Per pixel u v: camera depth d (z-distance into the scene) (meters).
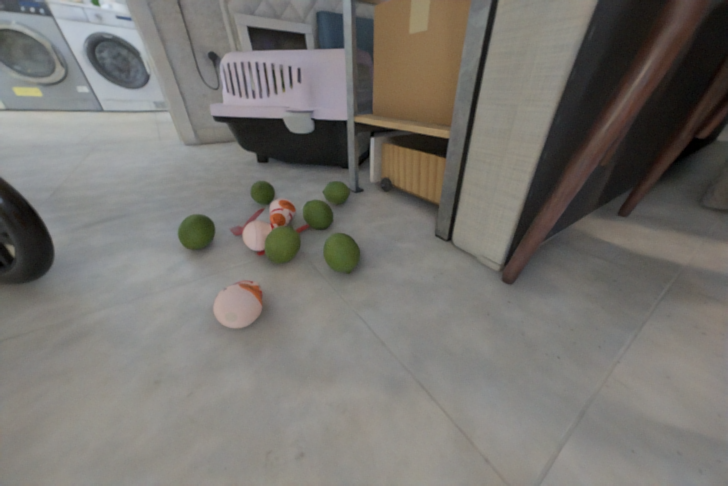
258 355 0.313
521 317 0.365
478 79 0.397
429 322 0.357
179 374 0.293
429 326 0.351
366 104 1.045
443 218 0.528
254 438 0.240
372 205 0.706
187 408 0.263
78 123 2.028
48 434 0.249
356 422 0.251
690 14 0.258
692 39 0.504
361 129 0.735
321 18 1.386
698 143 1.103
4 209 0.356
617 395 0.276
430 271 0.456
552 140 0.354
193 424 0.251
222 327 0.349
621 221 0.624
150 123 2.170
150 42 1.201
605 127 0.309
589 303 0.389
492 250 0.445
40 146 1.299
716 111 0.484
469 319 0.362
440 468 0.221
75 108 2.742
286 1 1.325
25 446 0.242
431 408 0.261
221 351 0.318
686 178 0.897
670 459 0.233
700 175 0.922
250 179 0.903
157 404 0.267
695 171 0.964
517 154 0.366
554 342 0.329
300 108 0.871
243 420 0.253
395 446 0.234
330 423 0.250
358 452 0.230
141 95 2.946
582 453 0.233
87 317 0.367
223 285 0.423
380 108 0.665
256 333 0.341
